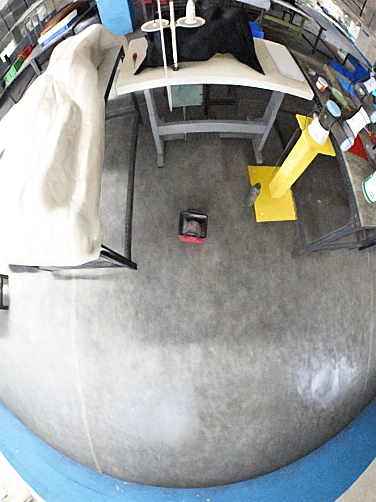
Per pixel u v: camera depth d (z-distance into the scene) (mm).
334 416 1008
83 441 1026
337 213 1391
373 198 560
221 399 1136
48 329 1231
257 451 1018
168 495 848
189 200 1420
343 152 657
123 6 1548
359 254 1310
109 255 856
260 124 1179
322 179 1458
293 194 1246
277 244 1344
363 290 1240
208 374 1177
